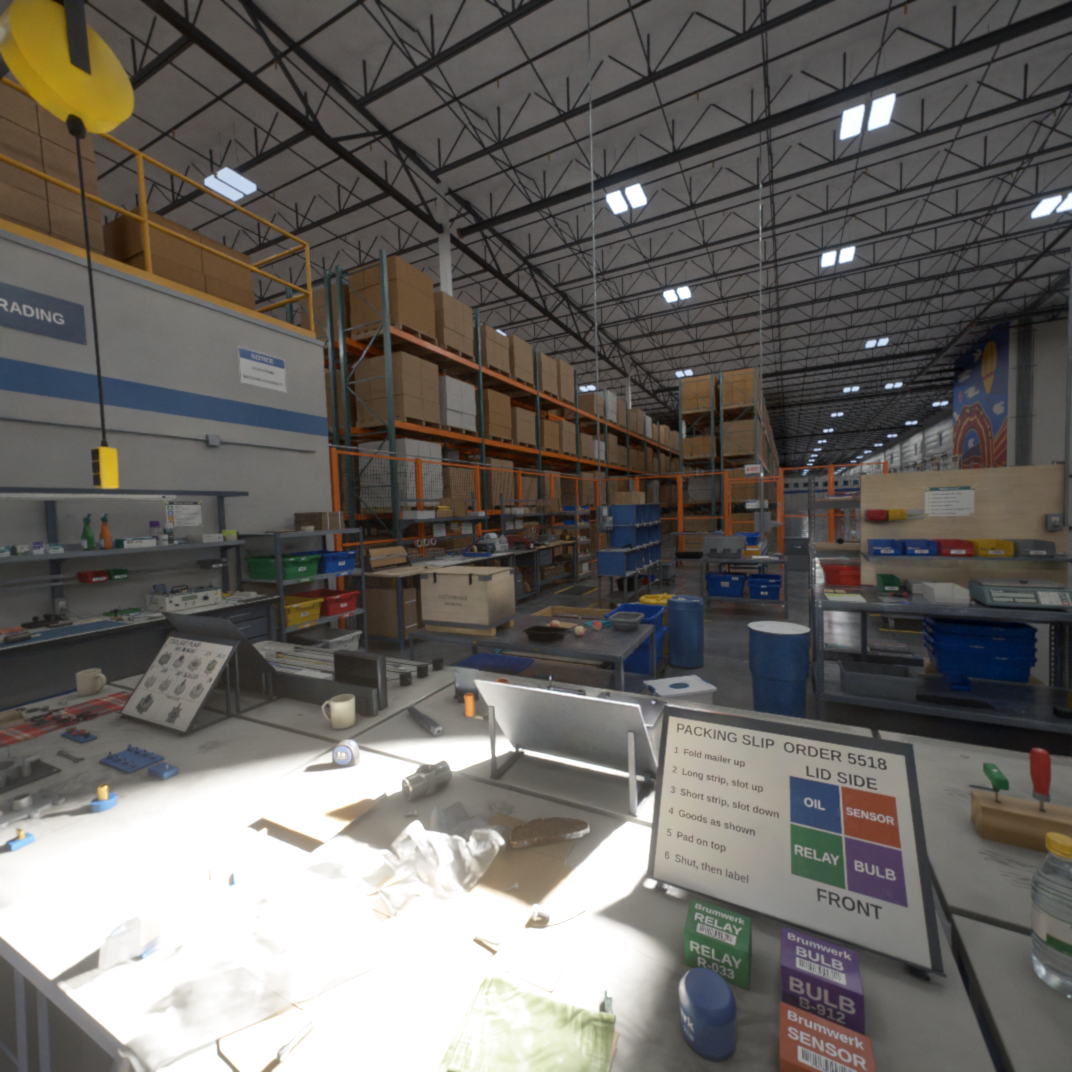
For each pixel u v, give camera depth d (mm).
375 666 1825
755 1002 730
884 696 3323
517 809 1202
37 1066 983
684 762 1034
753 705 3536
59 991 797
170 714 1758
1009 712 3056
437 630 4010
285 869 1031
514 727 1402
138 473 4071
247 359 4884
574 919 880
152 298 4178
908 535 3776
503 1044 676
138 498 3700
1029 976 764
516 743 1465
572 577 10436
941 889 931
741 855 917
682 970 780
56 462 3630
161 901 881
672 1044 677
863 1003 678
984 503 3568
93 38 1324
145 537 3887
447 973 784
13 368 3444
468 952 820
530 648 3502
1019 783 1261
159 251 4635
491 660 4499
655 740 1530
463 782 1329
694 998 674
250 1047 691
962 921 860
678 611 4741
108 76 1349
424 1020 715
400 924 879
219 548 4630
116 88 1364
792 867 880
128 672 4003
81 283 3772
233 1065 673
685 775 1020
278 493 5163
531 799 1241
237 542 4457
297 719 1783
